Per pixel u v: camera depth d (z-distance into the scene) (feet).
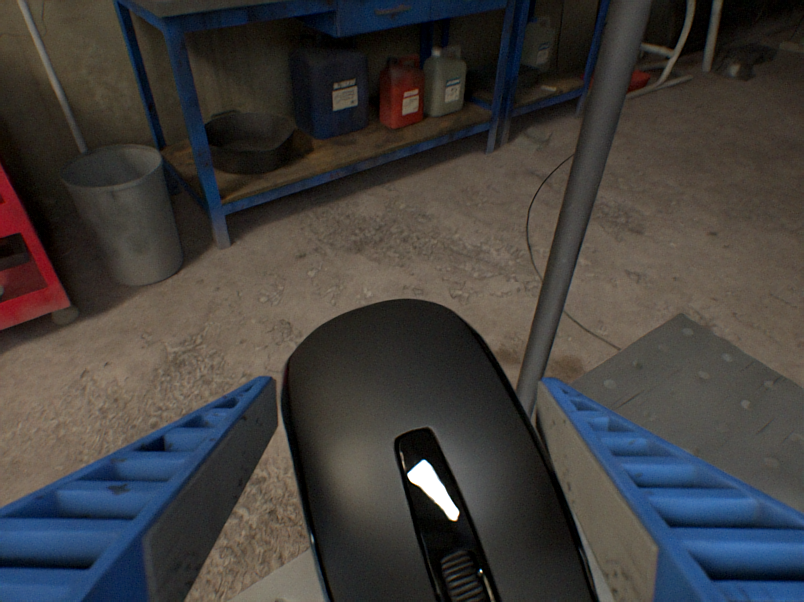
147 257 5.907
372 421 0.414
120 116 7.004
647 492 0.286
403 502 0.392
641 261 6.708
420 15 6.665
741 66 11.934
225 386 5.048
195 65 7.235
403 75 7.580
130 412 4.799
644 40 12.748
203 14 5.167
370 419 0.415
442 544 0.385
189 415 0.393
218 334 5.572
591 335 5.677
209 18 5.218
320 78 7.112
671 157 8.977
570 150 9.102
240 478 0.384
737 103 10.949
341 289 6.170
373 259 6.623
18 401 4.866
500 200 7.780
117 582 0.232
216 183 6.185
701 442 1.774
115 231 5.586
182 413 4.803
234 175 6.822
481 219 7.378
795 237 7.198
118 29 6.483
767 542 0.244
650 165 8.736
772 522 0.272
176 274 6.317
